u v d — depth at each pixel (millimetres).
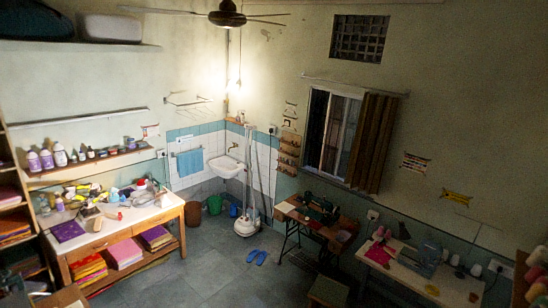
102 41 2389
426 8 2216
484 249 2369
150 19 2971
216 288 3081
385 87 2569
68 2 2440
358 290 3197
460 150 2303
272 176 3821
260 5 3257
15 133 2442
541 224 2090
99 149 2986
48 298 1893
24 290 1794
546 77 1885
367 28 4232
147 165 3460
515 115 2029
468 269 2421
